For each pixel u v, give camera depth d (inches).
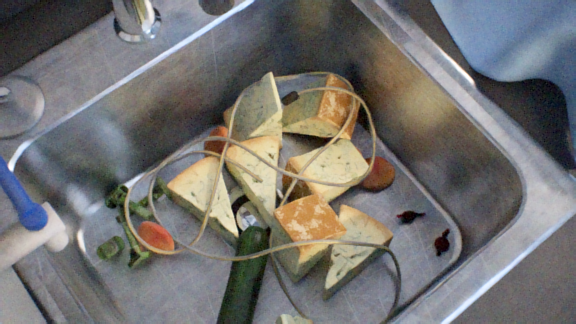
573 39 24.27
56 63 27.22
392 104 30.73
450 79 27.13
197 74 29.87
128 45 27.60
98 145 28.88
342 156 31.70
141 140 30.72
